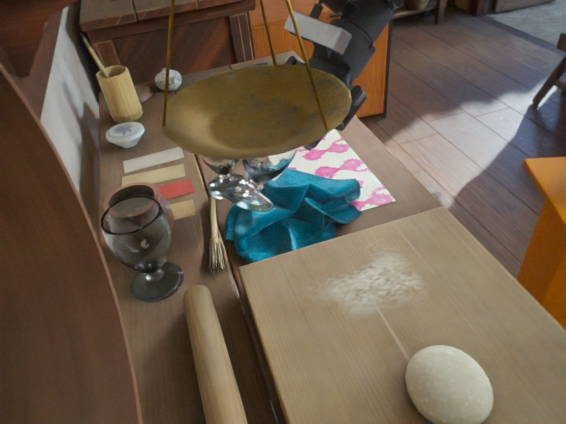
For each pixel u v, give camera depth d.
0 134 0.197
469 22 3.252
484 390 0.421
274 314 0.548
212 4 1.283
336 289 0.568
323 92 0.439
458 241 0.609
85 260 0.232
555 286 0.799
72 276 0.232
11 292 0.227
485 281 0.554
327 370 0.486
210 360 0.508
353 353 0.498
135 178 0.869
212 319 0.557
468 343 0.493
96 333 0.231
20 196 0.216
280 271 0.600
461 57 2.826
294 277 0.590
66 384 0.222
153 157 0.921
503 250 1.593
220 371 0.498
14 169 0.209
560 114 2.216
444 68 2.735
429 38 3.109
